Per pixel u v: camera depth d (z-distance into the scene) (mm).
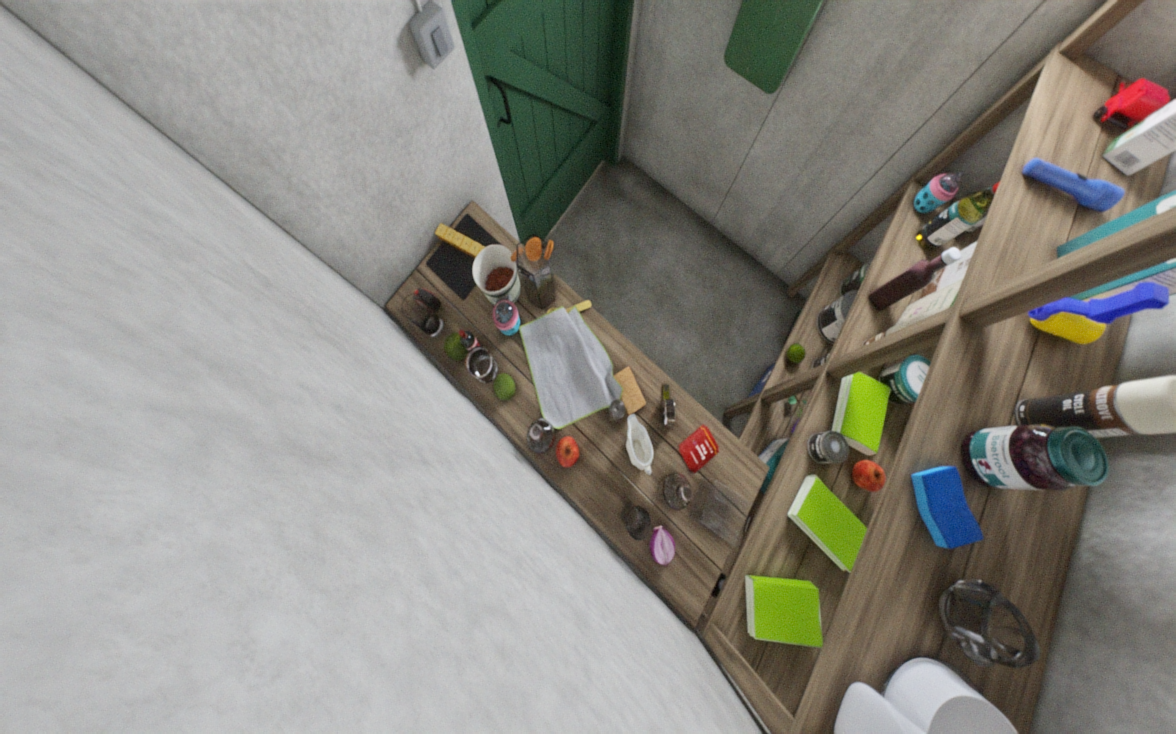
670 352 1962
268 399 200
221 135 606
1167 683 455
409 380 569
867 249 1595
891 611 566
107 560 87
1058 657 552
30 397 102
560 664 228
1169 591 492
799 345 1467
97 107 384
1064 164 786
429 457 346
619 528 970
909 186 1247
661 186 2232
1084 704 505
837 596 926
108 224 212
